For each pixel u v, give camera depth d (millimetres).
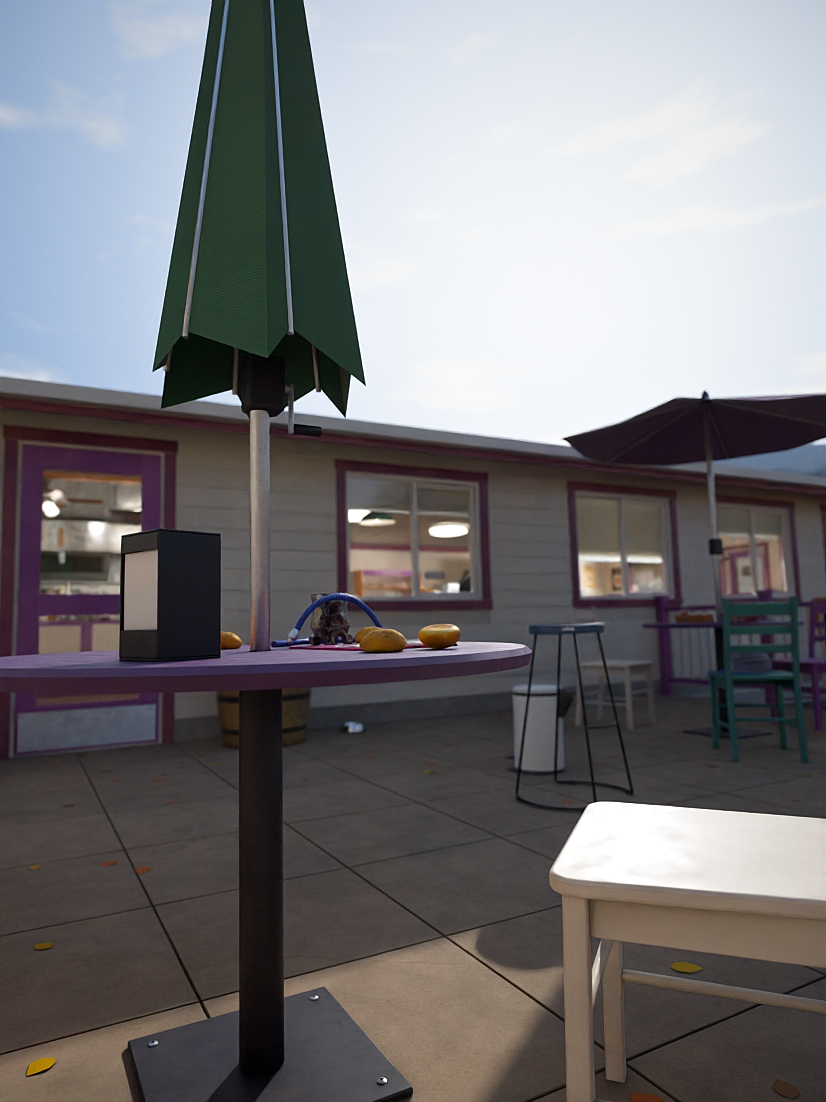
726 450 5767
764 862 968
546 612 6687
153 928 1910
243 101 1341
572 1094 912
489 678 6320
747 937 872
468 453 6001
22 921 1977
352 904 2041
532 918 1916
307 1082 1232
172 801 3302
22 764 4322
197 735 5102
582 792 3291
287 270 1278
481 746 4562
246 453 5472
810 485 8095
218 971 1663
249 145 1313
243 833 1302
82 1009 1510
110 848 2618
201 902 2083
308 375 1580
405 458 6125
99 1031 1426
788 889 871
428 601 6079
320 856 2471
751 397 4577
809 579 8623
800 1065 1266
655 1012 1446
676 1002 1482
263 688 875
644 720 5538
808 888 873
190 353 1506
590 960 937
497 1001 1502
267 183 1287
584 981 920
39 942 1841
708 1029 1382
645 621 7278
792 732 4813
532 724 3729
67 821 3004
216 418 4947
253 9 1383
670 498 7601
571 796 3222
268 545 1377
